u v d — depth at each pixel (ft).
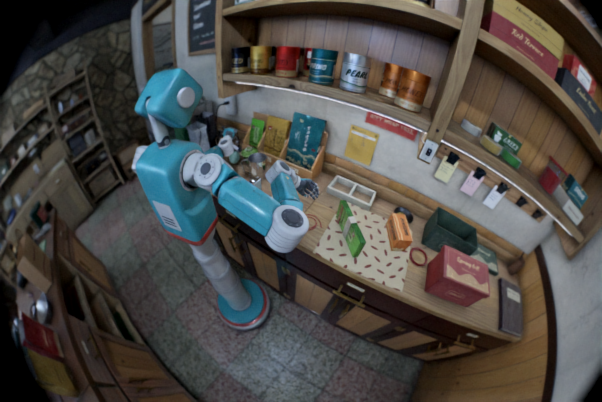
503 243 2.118
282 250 1.316
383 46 1.672
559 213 0.885
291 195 1.510
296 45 2.118
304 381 2.968
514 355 1.093
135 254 4.229
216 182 1.259
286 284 3.389
